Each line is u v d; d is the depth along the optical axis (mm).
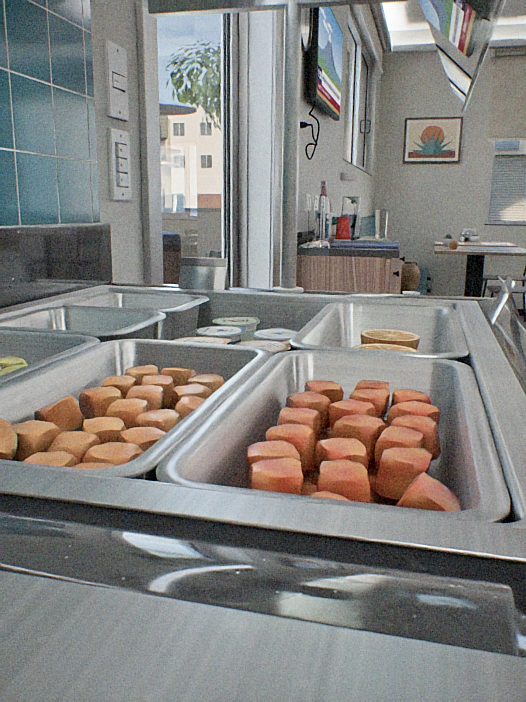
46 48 912
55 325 834
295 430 440
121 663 170
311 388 546
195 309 933
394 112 6399
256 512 271
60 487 293
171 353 628
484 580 227
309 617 205
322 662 171
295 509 274
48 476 305
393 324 897
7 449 404
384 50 5862
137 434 429
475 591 220
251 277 2324
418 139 6374
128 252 1208
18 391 483
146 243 1265
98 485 295
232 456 415
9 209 854
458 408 475
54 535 255
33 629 184
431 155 6375
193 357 623
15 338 669
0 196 835
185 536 255
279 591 219
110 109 1091
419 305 893
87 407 524
